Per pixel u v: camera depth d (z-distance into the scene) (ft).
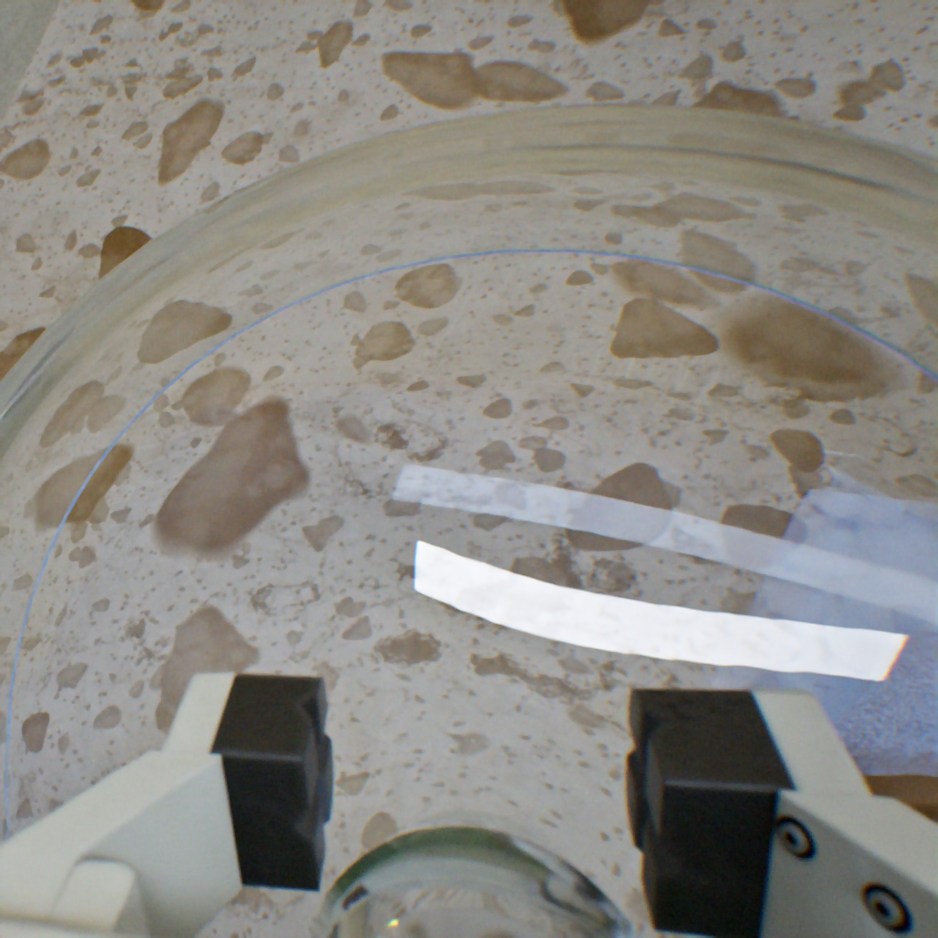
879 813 0.243
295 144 2.254
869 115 1.750
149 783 0.305
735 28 1.929
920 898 0.221
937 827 0.236
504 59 2.119
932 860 0.226
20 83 2.746
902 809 0.243
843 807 0.247
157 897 0.306
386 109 2.191
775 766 0.265
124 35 2.654
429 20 2.249
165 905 0.310
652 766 0.283
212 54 2.487
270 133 2.298
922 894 0.221
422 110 2.150
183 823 0.308
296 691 0.340
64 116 2.614
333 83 2.285
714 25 1.950
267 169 2.256
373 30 2.304
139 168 2.422
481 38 2.168
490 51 2.143
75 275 2.358
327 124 2.241
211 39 2.511
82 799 0.303
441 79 2.165
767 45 1.886
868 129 1.741
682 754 0.277
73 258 2.384
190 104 2.444
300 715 0.327
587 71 2.023
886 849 0.232
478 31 2.179
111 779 0.311
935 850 0.229
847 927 0.245
